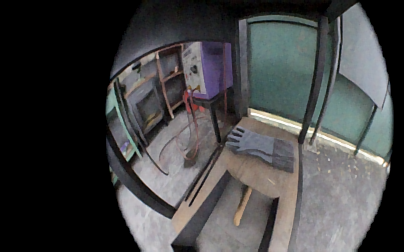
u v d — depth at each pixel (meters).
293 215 0.186
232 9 0.245
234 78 0.455
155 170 0.380
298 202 0.226
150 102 0.723
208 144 0.661
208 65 0.432
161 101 0.953
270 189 0.264
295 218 0.188
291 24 0.392
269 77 0.684
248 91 0.823
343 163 0.391
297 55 0.488
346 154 0.441
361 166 0.258
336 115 0.480
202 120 0.923
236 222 0.161
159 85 0.843
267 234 0.145
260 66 0.674
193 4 0.107
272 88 0.717
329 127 0.562
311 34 0.352
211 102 0.507
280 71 0.615
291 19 0.360
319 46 0.193
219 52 0.480
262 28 0.503
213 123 0.577
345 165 0.373
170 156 0.524
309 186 0.381
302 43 0.424
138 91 0.325
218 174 0.307
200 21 0.160
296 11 0.172
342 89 0.367
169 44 0.107
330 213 0.212
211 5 0.161
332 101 0.465
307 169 0.466
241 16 0.273
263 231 0.165
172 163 0.481
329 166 0.431
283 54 0.539
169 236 0.130
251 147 0.366
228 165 0.339
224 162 0.349
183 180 0.410
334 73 0.290
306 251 0.135
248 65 0.707
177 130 0.790
